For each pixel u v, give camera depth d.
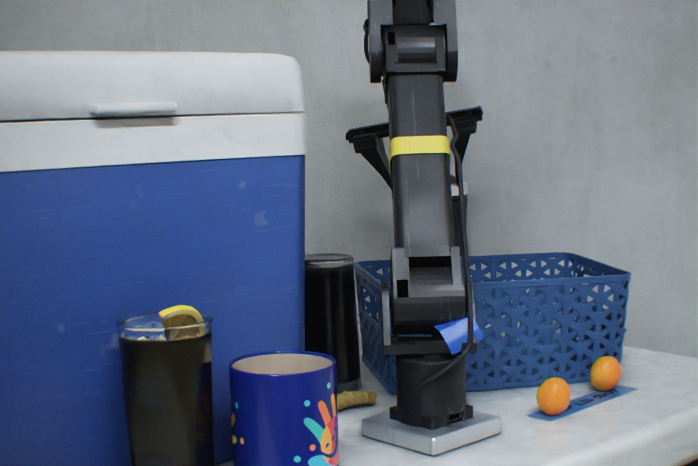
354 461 0.859
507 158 1.492
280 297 0.880
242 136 0.838
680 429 0.949
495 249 1.525
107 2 1.270
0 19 1.181
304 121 0.886
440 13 1.021
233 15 1.390
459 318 0.907
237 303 0.851
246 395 0.759
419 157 0.967
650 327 1.323
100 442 0.775
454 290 0.905
